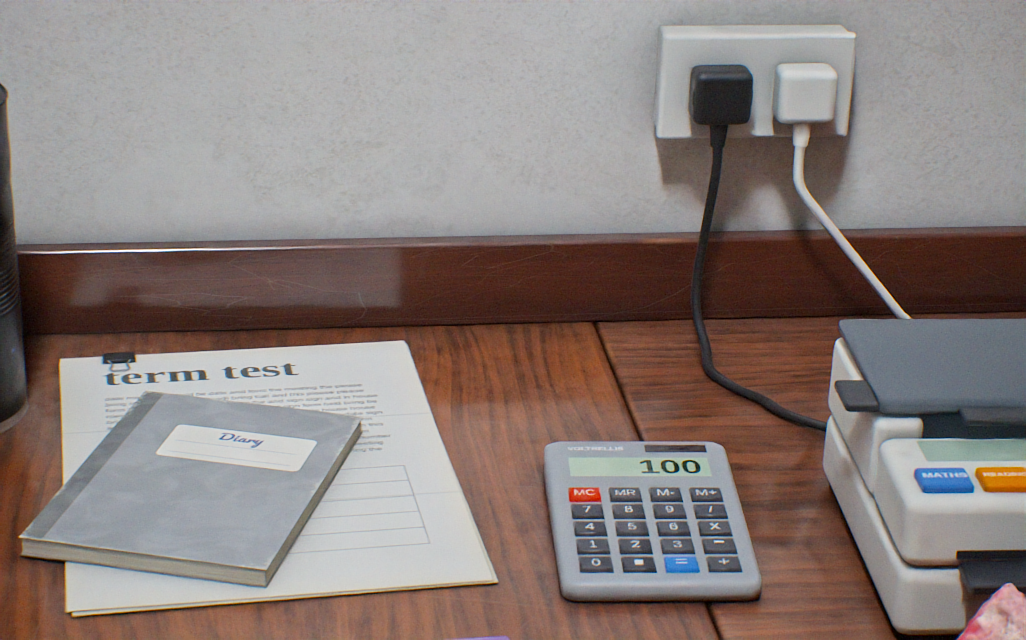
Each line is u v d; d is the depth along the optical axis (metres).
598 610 1.089
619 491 1.165
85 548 1.108
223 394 1.297
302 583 1.100
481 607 1.088
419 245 1.378
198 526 1.128
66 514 1.135
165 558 1.100
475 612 1.083
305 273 1.376
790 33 1.338
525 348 1.376
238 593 1.089
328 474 1.193
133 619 1.068
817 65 1.334
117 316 1.372
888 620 1.088
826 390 1.332
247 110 1.344
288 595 1.090
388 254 1.377
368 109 1.353
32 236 1.361
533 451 1.246
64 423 1.256
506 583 1.110
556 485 1.173
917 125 1.404
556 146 1.379
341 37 1.332
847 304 1.433
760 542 1.157
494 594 1.100
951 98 1.399
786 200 1.415
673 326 1.414
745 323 1.422
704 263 1.407
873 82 1.387
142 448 1.206
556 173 1.387
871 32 1.373
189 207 1.366
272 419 1.244
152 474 1.179
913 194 1.424
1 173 1.198
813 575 1.126
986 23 1.380
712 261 1.407
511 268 1.392
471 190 1.385
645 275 1.406
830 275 1.422
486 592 1.101
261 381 1.315
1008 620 0.940
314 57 1.335
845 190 1.417
